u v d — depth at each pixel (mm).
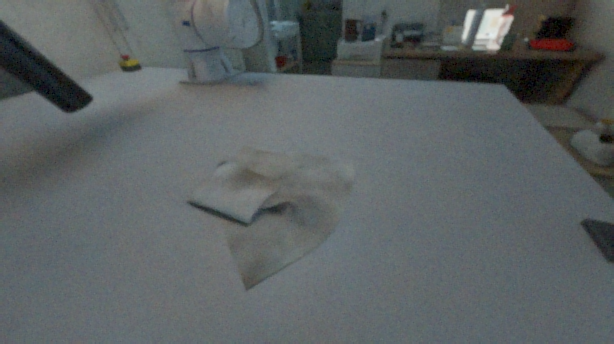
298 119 586
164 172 426
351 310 221
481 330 203
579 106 1344
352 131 517
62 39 1064
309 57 4629
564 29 1486
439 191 347
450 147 443
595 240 262
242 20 736
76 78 1135
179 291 245
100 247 297
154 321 223
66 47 1081
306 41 4390
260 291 241
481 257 258
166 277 259
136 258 281
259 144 492
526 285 231
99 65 1211
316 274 252
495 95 646
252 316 222
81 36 1124
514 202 321
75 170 448
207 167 432
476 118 537
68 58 1094
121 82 997
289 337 206
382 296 230
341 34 4083
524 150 422
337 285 241
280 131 537
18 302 245
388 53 1601
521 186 346
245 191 359
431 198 336
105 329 219
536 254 257
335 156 439
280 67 3429
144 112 686
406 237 284
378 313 218
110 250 292
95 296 246
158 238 304
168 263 273
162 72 1114
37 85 444
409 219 307
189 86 888
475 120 529
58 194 390
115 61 1275
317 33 4226
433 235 285
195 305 233
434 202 329
